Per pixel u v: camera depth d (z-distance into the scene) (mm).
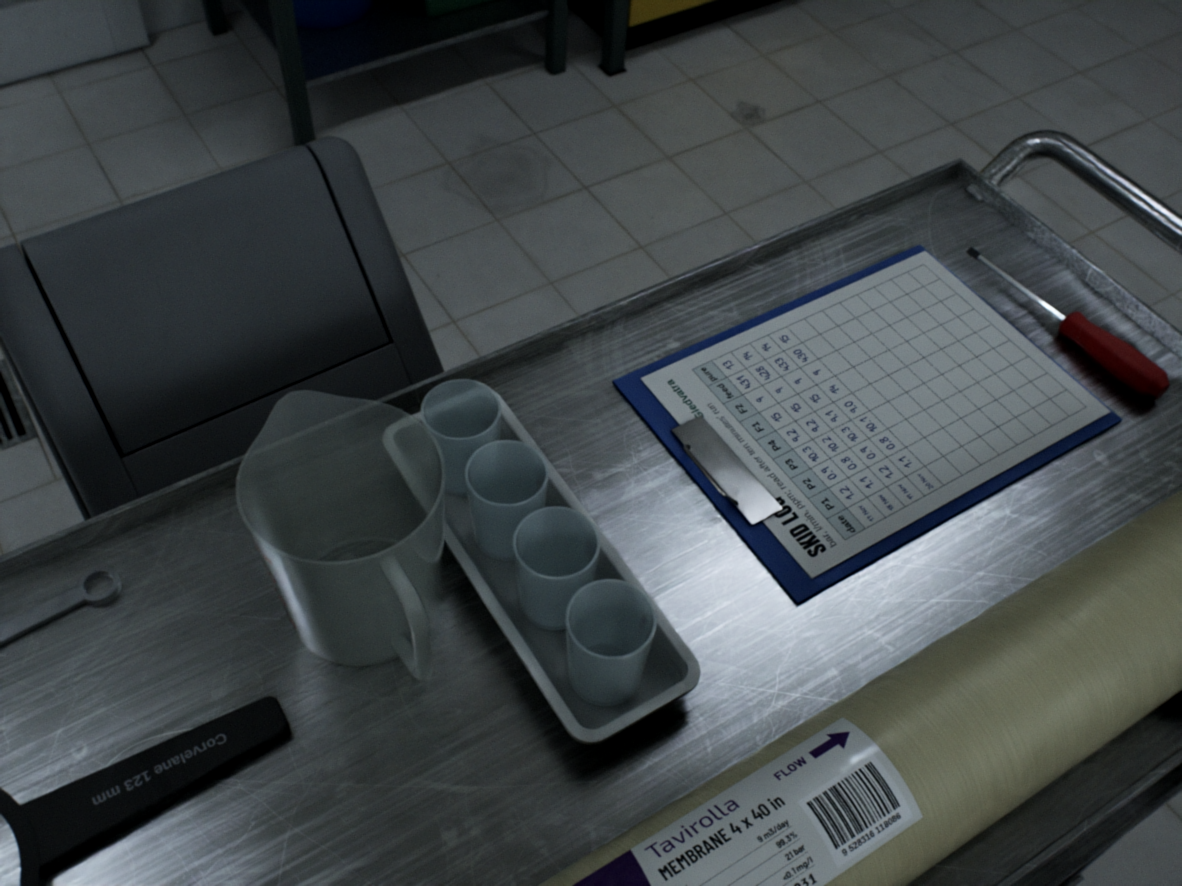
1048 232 999
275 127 2445
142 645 734
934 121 2557
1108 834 1042
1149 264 2287
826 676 740
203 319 1018
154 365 1003
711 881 546
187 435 1020
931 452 855
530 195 2340
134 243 987
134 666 724
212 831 662
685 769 697
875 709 613
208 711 708
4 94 2478
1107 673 633
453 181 2358
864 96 2606
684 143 2469
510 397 877
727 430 860
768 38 2738
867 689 636
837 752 592
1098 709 629
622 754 701
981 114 2581
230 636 740
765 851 556
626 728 683
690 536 804
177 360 1011
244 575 769
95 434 986
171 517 796
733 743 709
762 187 2387
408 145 2426
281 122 2457
